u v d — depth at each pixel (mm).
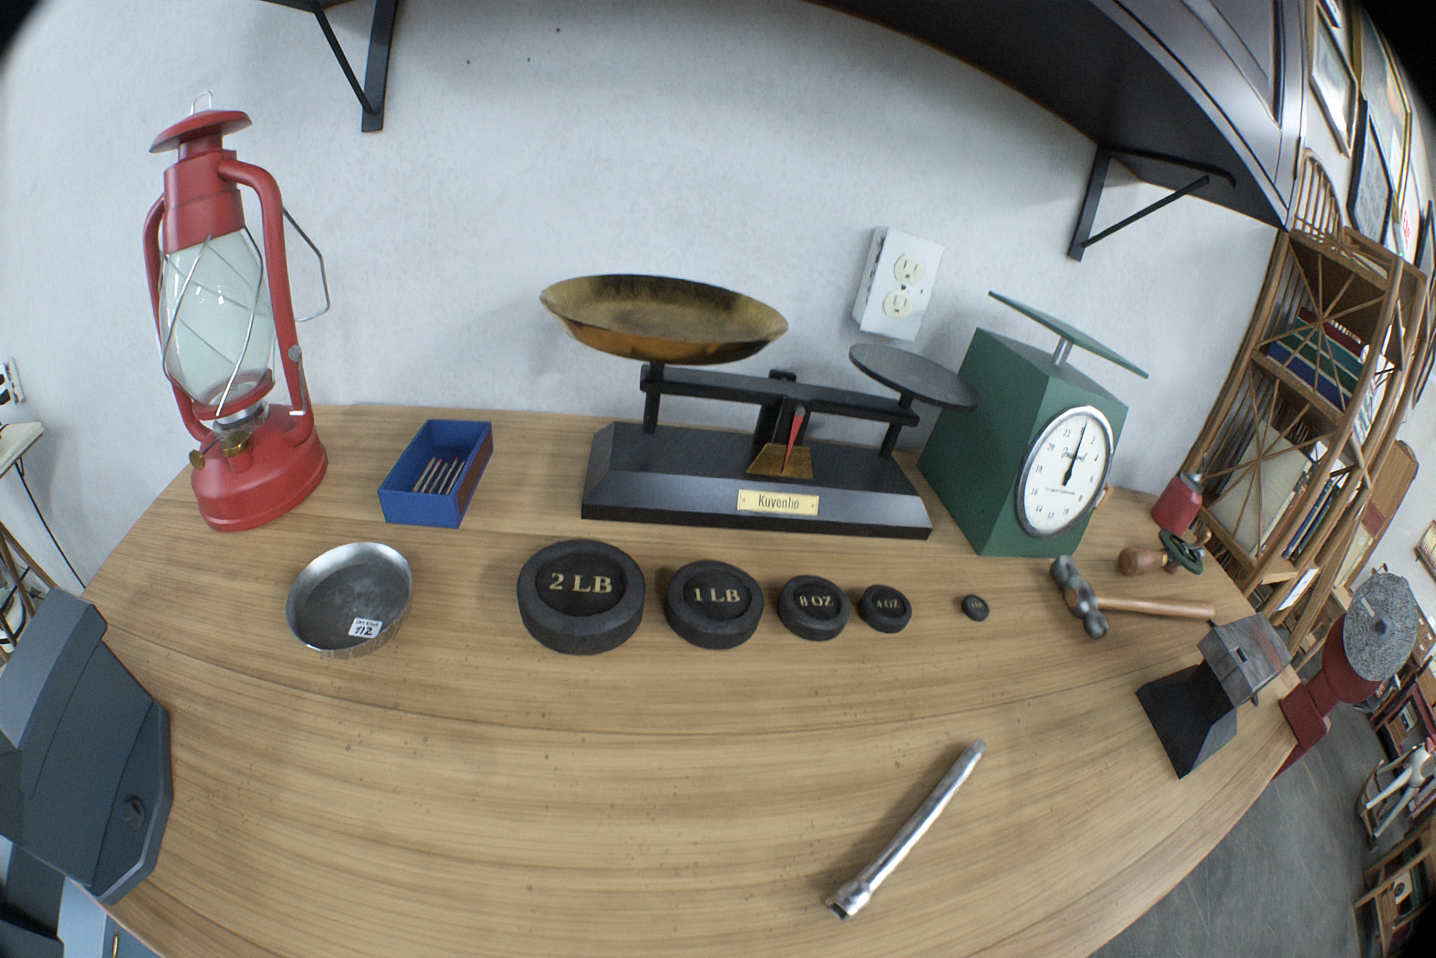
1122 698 299
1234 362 518
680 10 278
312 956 107
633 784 227
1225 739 234
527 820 200
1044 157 358
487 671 264
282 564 284
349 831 166
